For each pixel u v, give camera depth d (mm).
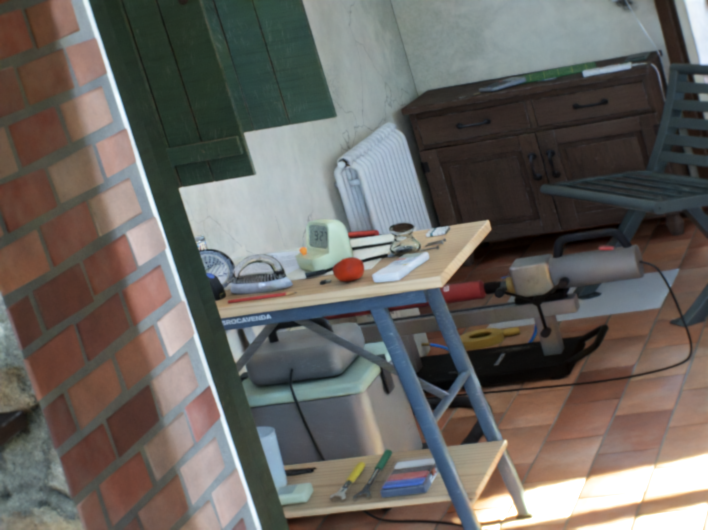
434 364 5943
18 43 2263
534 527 4534
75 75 2396
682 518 4394
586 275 5643
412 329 5853
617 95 7021
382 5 7402
